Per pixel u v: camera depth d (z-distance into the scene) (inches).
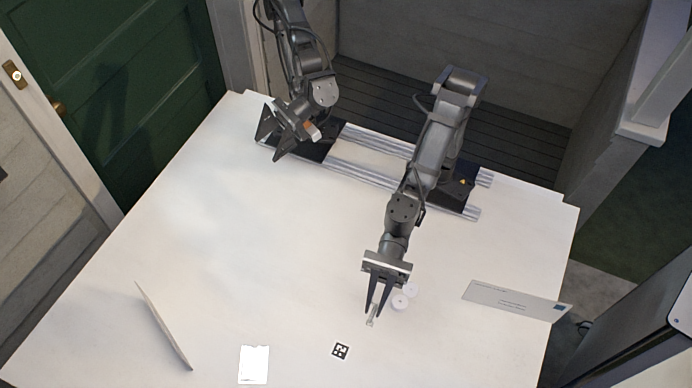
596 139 75.60
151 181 82.34
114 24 62.36
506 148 102.10
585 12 84.57
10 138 47.21
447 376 42.60
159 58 72.38
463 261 48.46
